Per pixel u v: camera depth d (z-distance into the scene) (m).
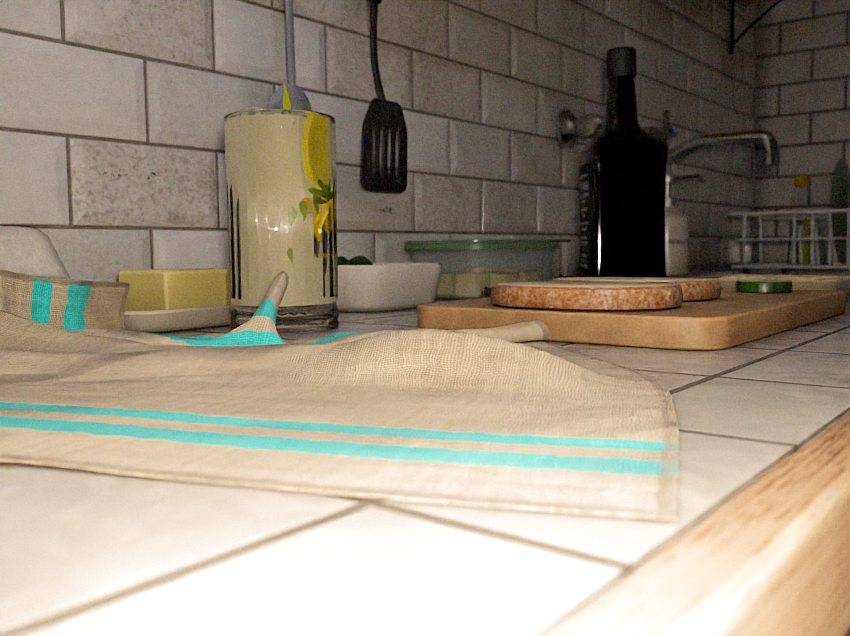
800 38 2.005
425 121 1.031
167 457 0.215
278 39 0.839
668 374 0.354
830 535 0.175
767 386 0.320
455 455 0.214
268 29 0.828
